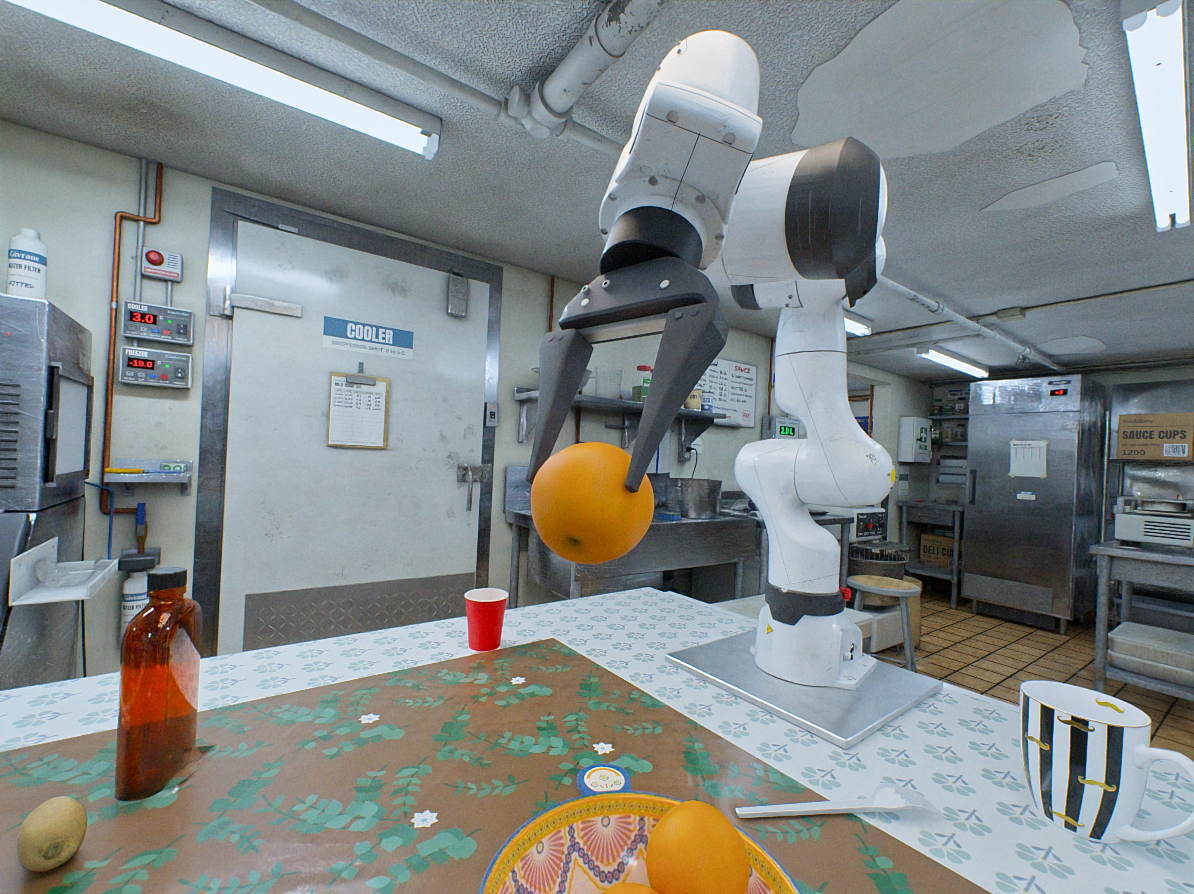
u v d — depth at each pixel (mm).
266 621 1875
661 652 925
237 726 619
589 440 2751
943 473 5111
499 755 585
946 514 4461
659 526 2158
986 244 2005
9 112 1461
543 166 1608
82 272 1607
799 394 806
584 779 432
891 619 3121
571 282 2660
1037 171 1513
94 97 1379
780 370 835
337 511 2004
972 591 4223
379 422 2073
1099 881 443
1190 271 2168
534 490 278
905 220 1844
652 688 777
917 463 5055
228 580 1807
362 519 2058
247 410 1827
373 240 2095
